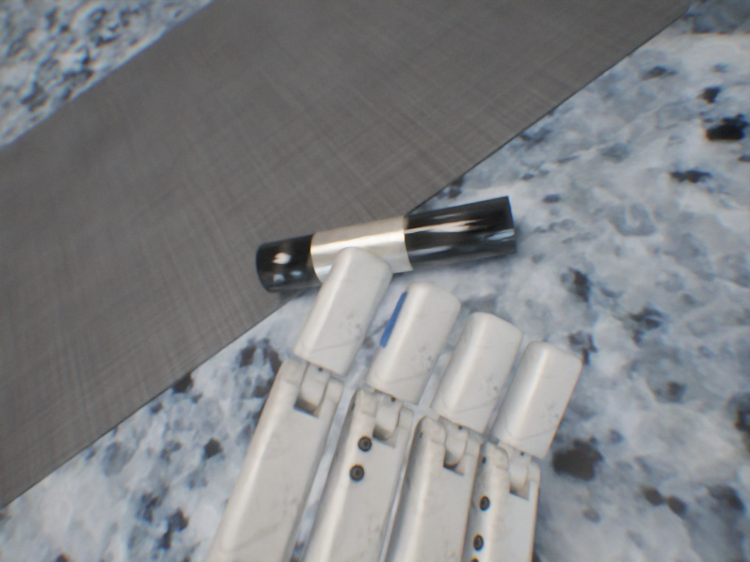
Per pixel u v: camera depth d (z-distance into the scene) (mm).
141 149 396
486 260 241
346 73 353
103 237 355
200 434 248
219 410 251
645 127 248
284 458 102
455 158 278
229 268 296
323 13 404
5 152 475
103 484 253
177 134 389
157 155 384
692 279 204
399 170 288
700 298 199
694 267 206
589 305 213
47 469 267
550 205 244
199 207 334
